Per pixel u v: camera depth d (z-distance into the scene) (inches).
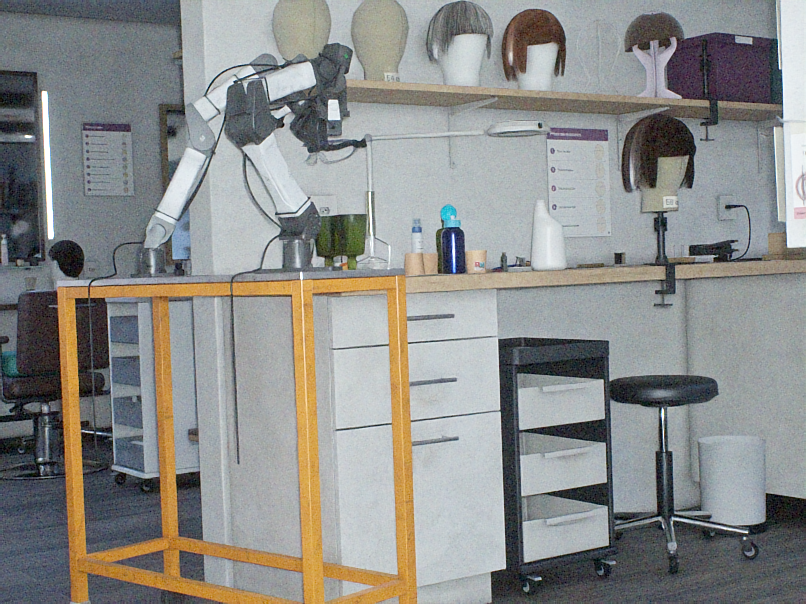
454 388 133.14
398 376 116.52
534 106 164.79
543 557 142.28
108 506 205.46
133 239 295.71
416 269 140.68
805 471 169.65
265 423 137.05
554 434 155.18
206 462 147.67
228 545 134.82
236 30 145.15
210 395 145.96
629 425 179.64
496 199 166.19
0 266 278.64
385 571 128.45
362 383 126.81
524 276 135.77
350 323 126.00
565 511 153.84
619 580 146.39
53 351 234.19
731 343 179.01
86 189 289.04
